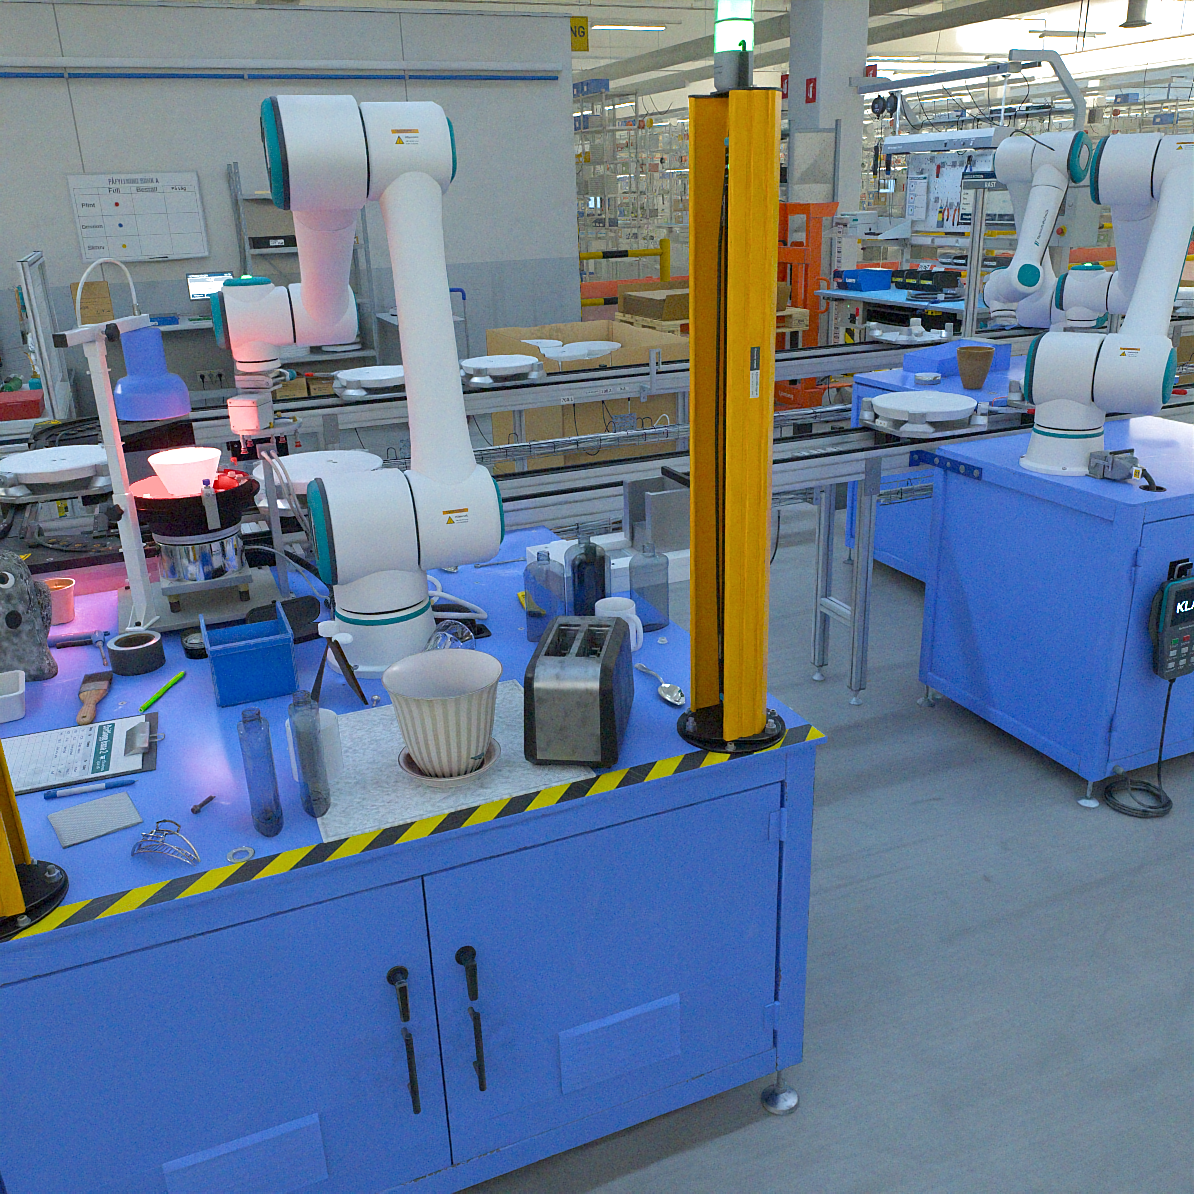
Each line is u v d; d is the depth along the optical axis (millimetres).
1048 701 3176
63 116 7610
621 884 1771
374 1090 1704
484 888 1667
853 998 2399
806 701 3775
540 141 8955
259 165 8191
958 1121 2078
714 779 1780
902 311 7129
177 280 8215
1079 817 3043
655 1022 1890
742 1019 1982
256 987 1564
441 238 2068
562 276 9384
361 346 8610
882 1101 2129
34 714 2008
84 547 2723
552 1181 1981
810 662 4079
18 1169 1506
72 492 3092
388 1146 1750
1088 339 2969
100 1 7478
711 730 1831
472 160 8789
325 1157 1707
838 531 5587
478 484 2094
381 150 1973
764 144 1492
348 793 1699
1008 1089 2147
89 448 3310
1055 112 6534
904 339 5398
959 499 3388
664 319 7504
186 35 7748
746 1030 1995
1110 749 3040
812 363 5244
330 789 1712
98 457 3188
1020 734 3288
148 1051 1528
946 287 7434
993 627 3341
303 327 2403
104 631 2346
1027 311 4781
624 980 1839
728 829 1825
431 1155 1791
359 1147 1728
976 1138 2040
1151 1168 1967
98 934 1445
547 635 1820
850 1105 2123
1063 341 2995
